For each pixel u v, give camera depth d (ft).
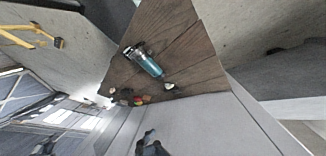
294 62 1.332
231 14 1.784
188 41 0.792
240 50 2.388
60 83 8.915
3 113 8.920
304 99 1.028
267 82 1.379
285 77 1.269
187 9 0.598
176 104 2.160
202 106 1.588
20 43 2.643
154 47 0.921
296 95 1.063
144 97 2.124
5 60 5.691
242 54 2.476
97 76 5.679
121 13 1.584
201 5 1.754
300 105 1.148
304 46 1.401
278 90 1.214
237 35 2.090
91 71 5.226
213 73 1.086
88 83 7.223
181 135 1.443
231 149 0.927
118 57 1.174
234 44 2.282
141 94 2.270
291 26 1.764
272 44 2.111
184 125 1.548
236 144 0.929
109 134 3.782
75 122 16.200
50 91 12.226
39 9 2.492
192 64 1.024
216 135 1.111
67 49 3.837
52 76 7.469
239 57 2.573
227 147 0.959
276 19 1.718
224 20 1.891
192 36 0.747
